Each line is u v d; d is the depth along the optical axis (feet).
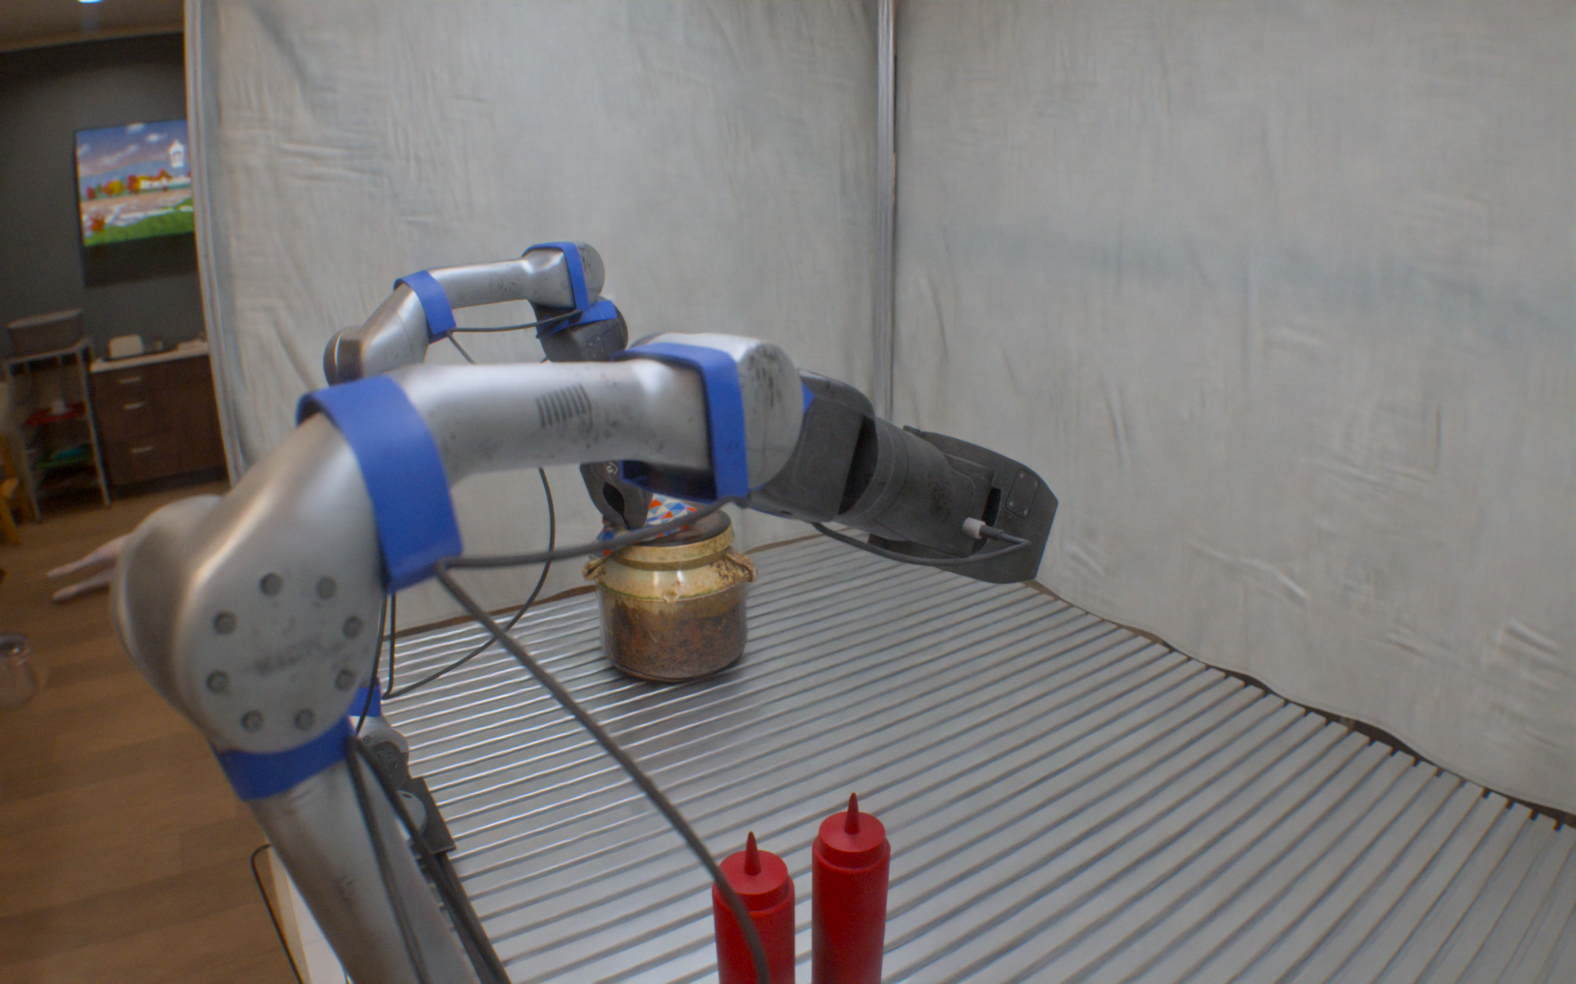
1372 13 2.719
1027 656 4.005
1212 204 3.475
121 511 13.985
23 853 5.741
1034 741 3.409
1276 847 2.682
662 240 4.443
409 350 2.384
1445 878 2.432
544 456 1.076
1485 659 2.827
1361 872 2.518
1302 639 3.475
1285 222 3.200
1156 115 3.578
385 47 3.434
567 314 2.828
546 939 2.373
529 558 0.965
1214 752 3.267
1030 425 4.624
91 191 13.591
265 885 5.900
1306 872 2.603
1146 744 3.329
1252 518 3.592
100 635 9.518
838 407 1.493
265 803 0.869
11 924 4.989
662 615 3.612
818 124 4.732
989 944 2.375
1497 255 2.599
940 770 3.197
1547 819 2.620
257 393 3.530
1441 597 3.004
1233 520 3.658
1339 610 3.324
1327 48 2.883
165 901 5.566
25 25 11.520
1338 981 2.113
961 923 2.460
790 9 4.451
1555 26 2.210
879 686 3.775
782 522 5.335
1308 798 2.971
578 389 1.096
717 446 1.232
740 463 1.277
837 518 1.651
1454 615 2.949
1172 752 3.266
